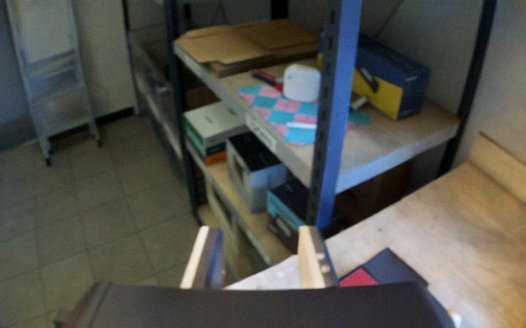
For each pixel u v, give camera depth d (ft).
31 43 6.316
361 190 3.300
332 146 1.957
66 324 0.271
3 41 6.217
